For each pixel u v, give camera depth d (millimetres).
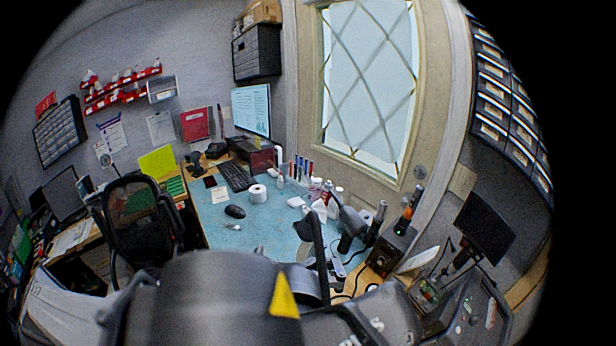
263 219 742
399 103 485
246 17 675
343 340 59
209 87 1178
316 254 116
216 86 1202
